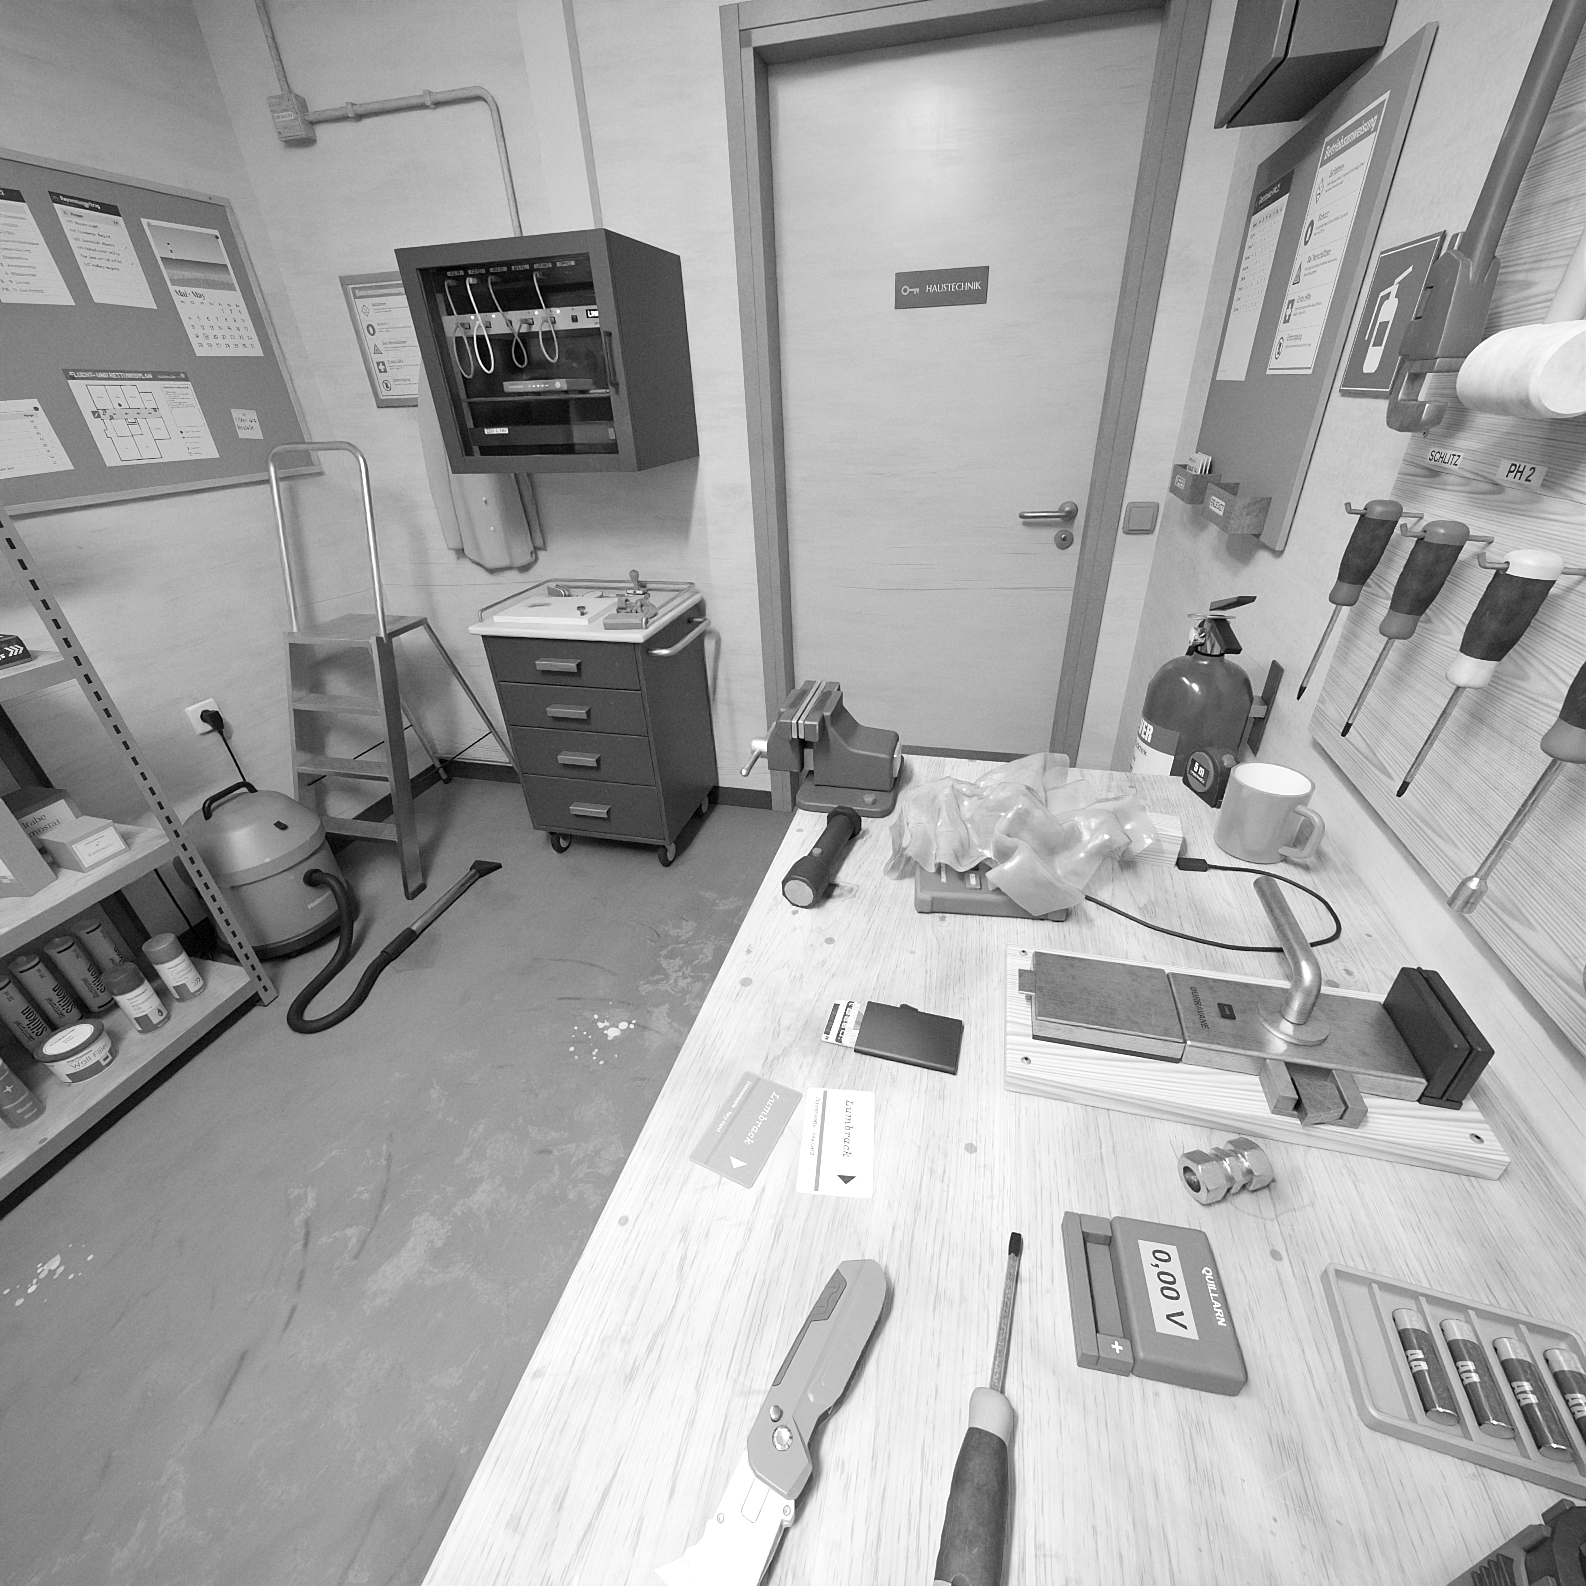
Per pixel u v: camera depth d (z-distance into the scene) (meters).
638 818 2.238
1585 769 0.486
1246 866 0.803
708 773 2.533
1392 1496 0.354
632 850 2.465
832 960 0.696
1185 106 1.495
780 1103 0.559
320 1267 1.312
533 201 1.883
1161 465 1.827
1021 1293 0.438
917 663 2.367
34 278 1.595
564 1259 1.309
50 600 1.372
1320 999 0.570
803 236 1.868
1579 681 0.431
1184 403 1.752
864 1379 0.403
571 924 2.133
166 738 1.953
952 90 1.659
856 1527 0.351
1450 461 0.662
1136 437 1.811
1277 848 0.791
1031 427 1.954
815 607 2.359
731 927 2.096
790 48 1.631
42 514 1.655
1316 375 0.984
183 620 1.967
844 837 0.836
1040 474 2.004
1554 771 0.453
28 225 1.577
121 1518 1.024
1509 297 0.605
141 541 1.853
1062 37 1.573
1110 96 1.600
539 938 2.084
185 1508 1.031
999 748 2.445
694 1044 0.613
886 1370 0.406
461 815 2.713
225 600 2.070
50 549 1.675
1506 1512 0.348
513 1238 1.345
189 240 1.885
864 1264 0.438
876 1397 0.396
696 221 1.815
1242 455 1.254
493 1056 1.717
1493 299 0.625
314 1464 1.069
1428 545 0.601
